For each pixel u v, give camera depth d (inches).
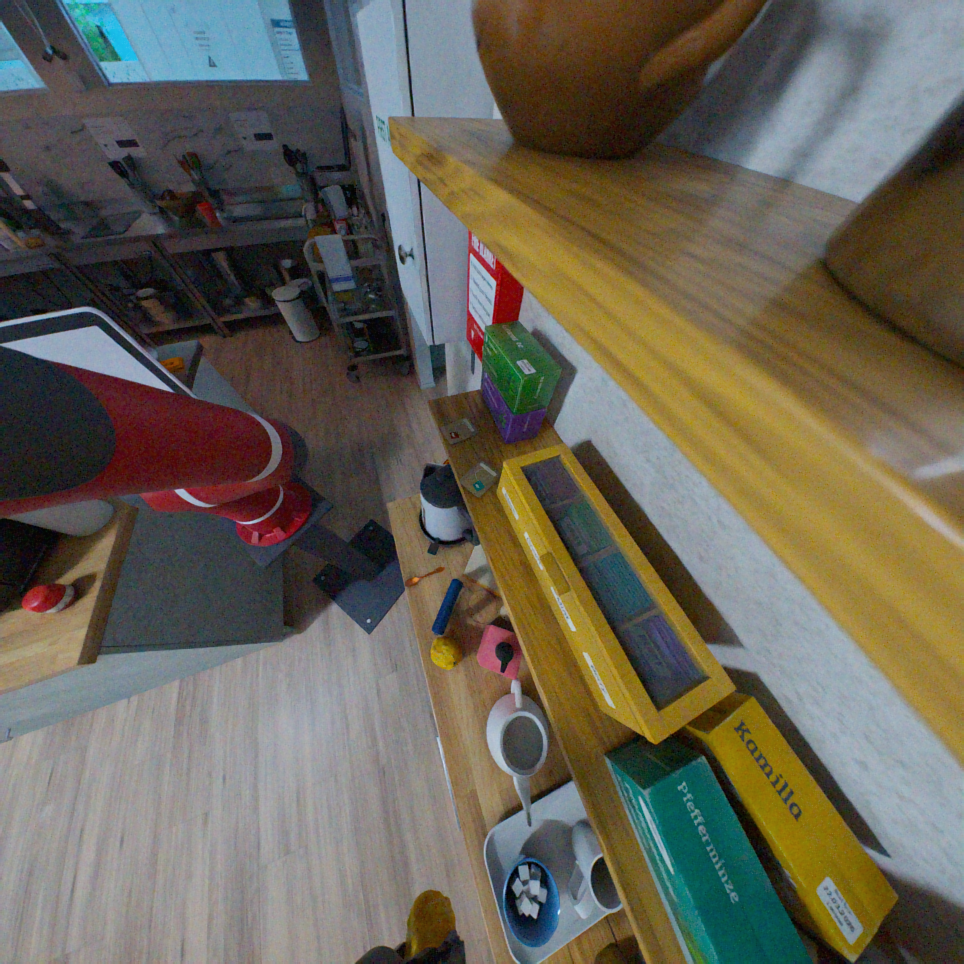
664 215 3.61
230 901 35.39
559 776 19.84
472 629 24.76
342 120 59.36
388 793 42.32
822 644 7.92
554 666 11.55
